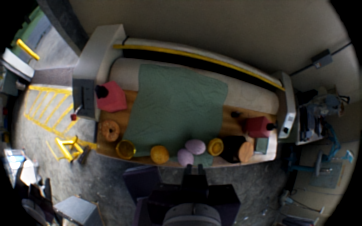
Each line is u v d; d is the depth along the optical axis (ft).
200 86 1.562
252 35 1.514
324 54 0.742
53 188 2.482
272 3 0.723
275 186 4.971
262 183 4.819
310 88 2.275
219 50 2.178
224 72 2.051
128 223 3.263
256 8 0.951
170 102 1.563
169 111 1.543
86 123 3.861
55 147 3.190
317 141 3.864
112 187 3.588
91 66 1.143
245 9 1.051
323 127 3.284
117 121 1.395
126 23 1.568
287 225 1.645
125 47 1.237
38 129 2.935
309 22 0.536
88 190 3.250
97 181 3.486
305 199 2.760
